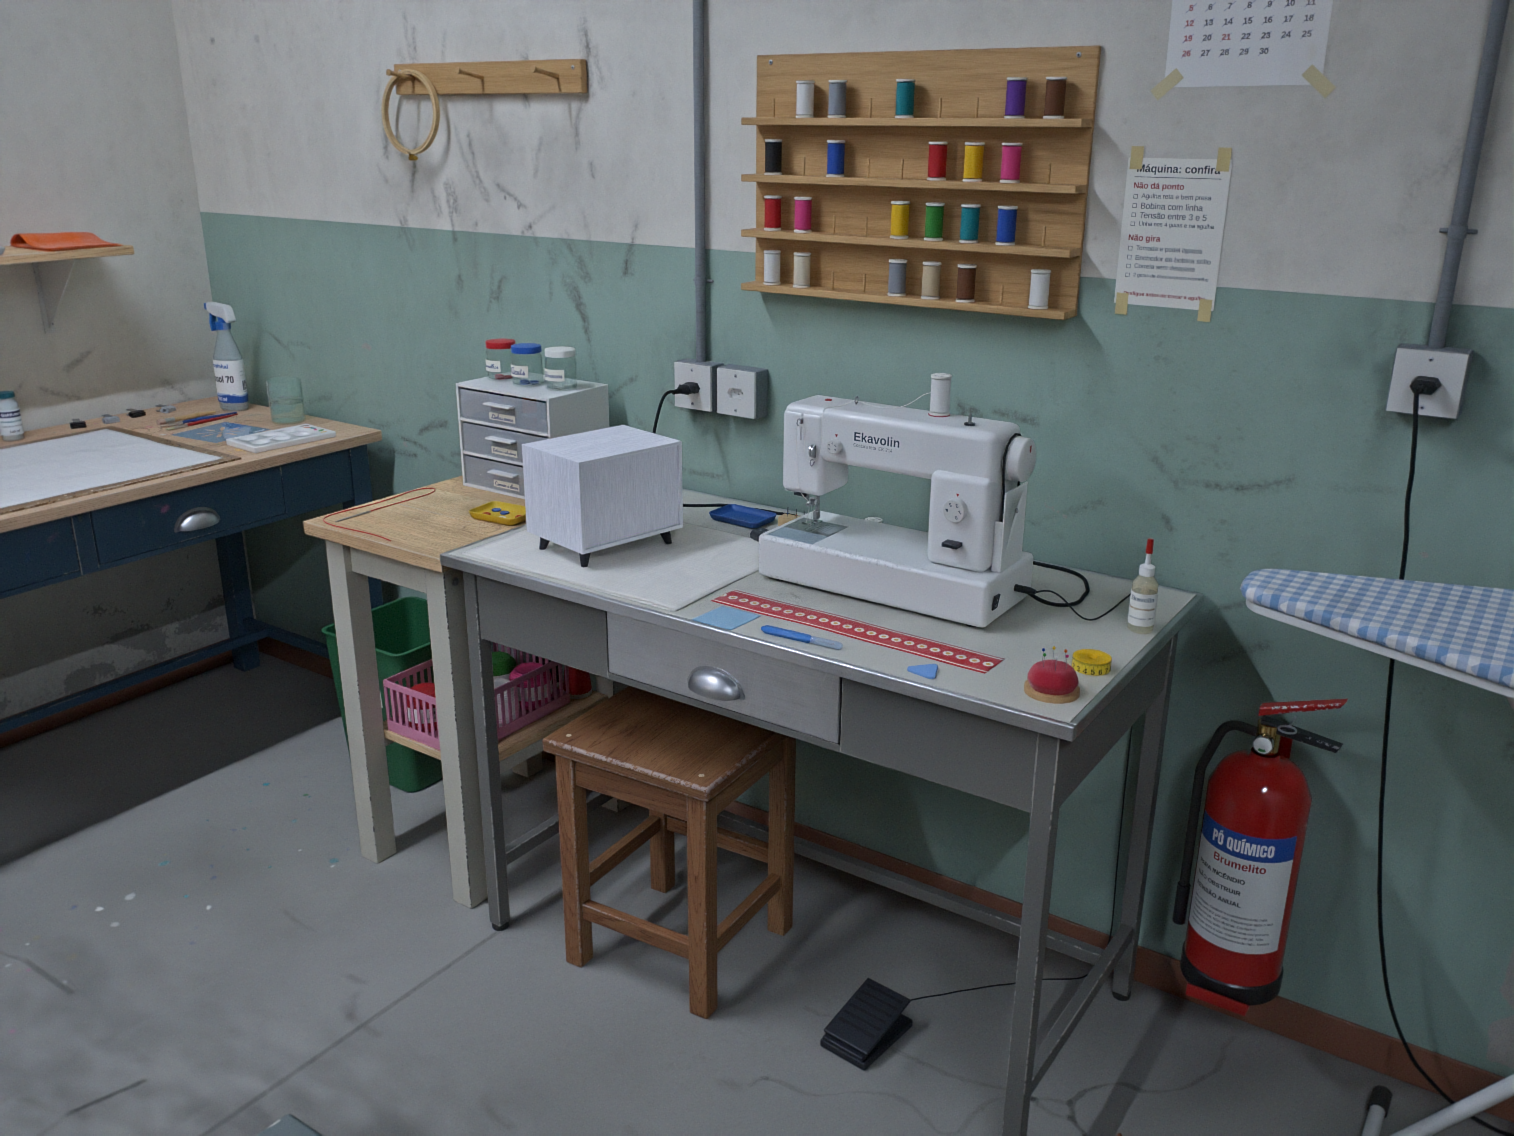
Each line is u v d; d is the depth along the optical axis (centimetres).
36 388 288.6
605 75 231.2
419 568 220.7
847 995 215.0
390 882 246.0
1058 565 203.7
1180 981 214.0
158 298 308.5
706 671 182.7
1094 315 191.6
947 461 176.3
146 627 322.9
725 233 225.7
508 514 233.5
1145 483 194.3
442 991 215.3
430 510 236.9
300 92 279.8
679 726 211.9
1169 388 188.2
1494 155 157.1
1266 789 180.8
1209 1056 201.5
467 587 209.2
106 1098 191.2
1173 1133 186.0
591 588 191.9
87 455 263.8
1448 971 188.4
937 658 167.7
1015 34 186.7
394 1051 201.3
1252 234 175.7
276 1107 189.7
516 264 256.9
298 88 279.8
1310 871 196.3
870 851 245.3
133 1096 191.6
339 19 266.5
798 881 247.2
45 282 283.3
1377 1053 197.5
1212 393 184.8
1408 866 187.4
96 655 313.2
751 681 179.4
